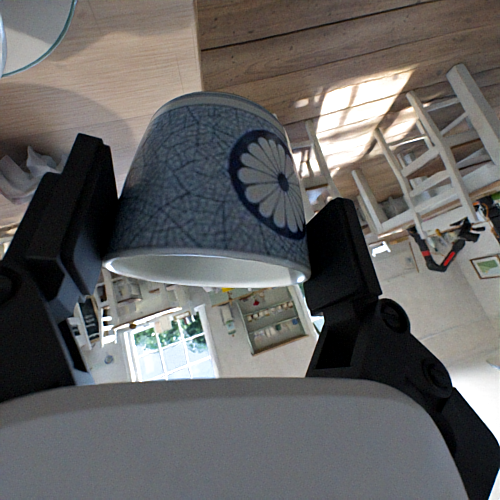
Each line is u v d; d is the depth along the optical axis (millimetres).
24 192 205
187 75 203
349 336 89
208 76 1082
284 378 58
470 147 1657
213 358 4045
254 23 949
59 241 56
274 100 1332
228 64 1061
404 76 1515
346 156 2284
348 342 91
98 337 3622
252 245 71
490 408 2926
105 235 84
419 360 82
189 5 161
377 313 78
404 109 1860
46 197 67
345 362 92
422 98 1803
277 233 77
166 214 72
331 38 1113
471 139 1600
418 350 84
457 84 1577
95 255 75
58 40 140
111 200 85
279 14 949
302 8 958
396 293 4393
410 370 79
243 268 143
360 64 1307
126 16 157
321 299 96
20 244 60
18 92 179
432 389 79
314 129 1705
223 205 72
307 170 2291
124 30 163
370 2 1026
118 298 3219
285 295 4238
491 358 2549
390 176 3326
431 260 2178
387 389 63
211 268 145
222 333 4037
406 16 1141
